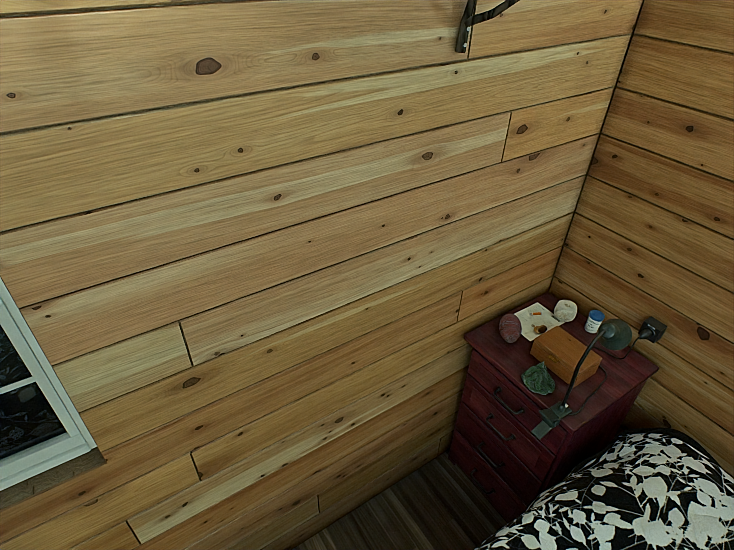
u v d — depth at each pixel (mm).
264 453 1350
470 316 1597
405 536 1816
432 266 1327
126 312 875
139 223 802
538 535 1221
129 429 1026
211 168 820
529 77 1144
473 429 1791
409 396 1652
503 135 1204
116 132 709
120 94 685
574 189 1537
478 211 1312
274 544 1674
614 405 1479
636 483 1215
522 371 1471
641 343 1560
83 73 648
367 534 1820
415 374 1594
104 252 794
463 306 1537
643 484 1207
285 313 1104
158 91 711
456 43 970
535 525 1238
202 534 1393
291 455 1433
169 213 822
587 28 1166
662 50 1228
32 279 752
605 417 1497
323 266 1093
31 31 595
